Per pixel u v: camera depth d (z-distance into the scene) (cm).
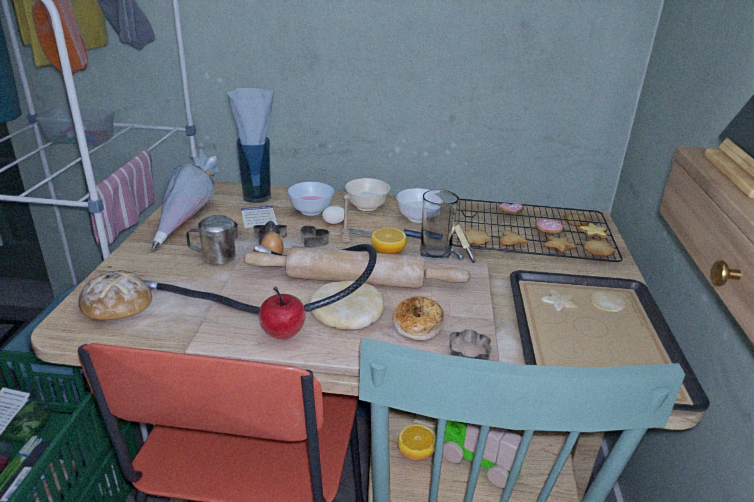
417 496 109.5
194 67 175.5
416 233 132.5
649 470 136.3
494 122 173.3
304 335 99.3
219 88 177.8
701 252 76.7
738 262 67.5
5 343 214.6
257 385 87.1
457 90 170.0
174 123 184.8
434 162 181.3
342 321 99.9
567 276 119.2
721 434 106.2
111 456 148.1
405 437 116.4
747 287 65.1
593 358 98.8
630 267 126.5
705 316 116.0
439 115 174.1
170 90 179.8
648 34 157.3
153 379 89.1
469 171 181.4
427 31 163.2
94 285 102.4
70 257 208.1
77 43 125.1
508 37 161.6
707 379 113.0
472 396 76.5
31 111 182.2
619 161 174.6
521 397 75.3
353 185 149.5
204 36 170.8
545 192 181.9
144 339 99.8
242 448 119.1
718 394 108.5
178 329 102.5
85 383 170.3
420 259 110.7
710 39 124.3
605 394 75.1
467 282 115.5
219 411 91.3
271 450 118.9
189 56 174.1
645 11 154.7
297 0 163.2
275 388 87.4
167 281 115.5
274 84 175.3
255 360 94.0
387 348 77.5
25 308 233.5
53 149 194.1
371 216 143.7
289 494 109.7
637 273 124.4
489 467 112.9
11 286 245.7
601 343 102.4
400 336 99.9
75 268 216.6
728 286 69.2
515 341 102.8
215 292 112.7
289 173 188.6
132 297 102.8
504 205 144.8
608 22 157.0
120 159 193.0
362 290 107.4
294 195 145.4
